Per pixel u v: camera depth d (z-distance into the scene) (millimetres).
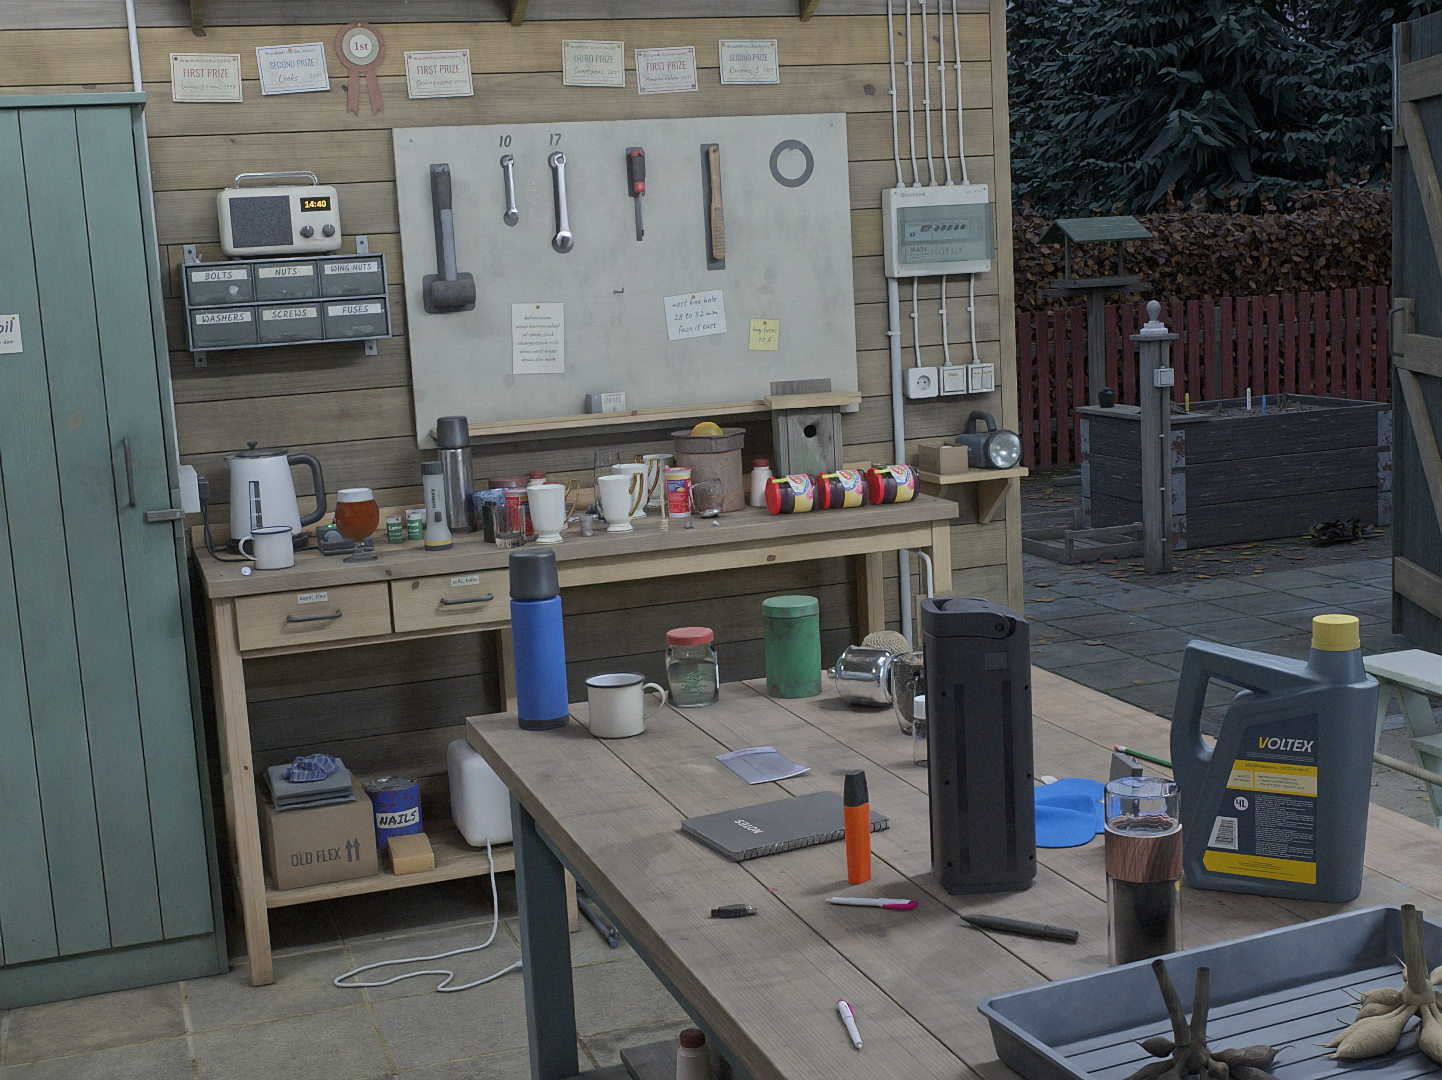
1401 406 6449
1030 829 1995
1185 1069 1479
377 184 4309
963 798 1980
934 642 1960
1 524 3769
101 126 3729
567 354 4482
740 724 2755
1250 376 12504
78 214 3737
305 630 3889
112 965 3977
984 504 4880
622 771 2543
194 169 4177
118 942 3955
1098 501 9146
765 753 2582
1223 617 7084
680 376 4580
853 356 4720
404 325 4372
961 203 4718
